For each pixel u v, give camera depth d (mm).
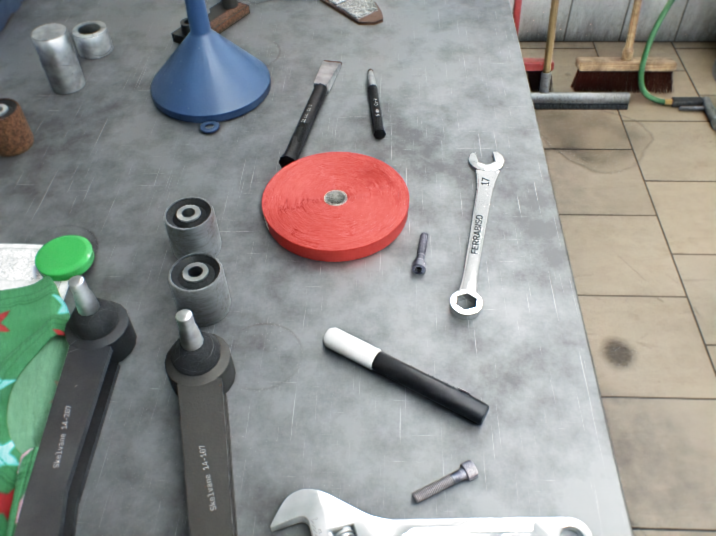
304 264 630
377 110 769
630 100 2303
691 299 1724
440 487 477
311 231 636
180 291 554
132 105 807
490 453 500
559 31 2532
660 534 1333
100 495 485
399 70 845
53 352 565
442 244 643
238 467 497
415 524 456
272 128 771
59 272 606
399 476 490
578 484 483
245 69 791
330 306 596
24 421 521
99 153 747
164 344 573
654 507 1370
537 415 520
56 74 805
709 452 1446
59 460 473
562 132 2194
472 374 546
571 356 556
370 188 674
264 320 587
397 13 941
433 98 803
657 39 2540
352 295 604
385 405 529
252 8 959
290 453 504
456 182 702
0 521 469
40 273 613
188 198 631
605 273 1788
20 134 738
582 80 2283
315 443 509
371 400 532
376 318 586
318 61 863
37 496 456
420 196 689
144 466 499
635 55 2490
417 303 596
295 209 656
